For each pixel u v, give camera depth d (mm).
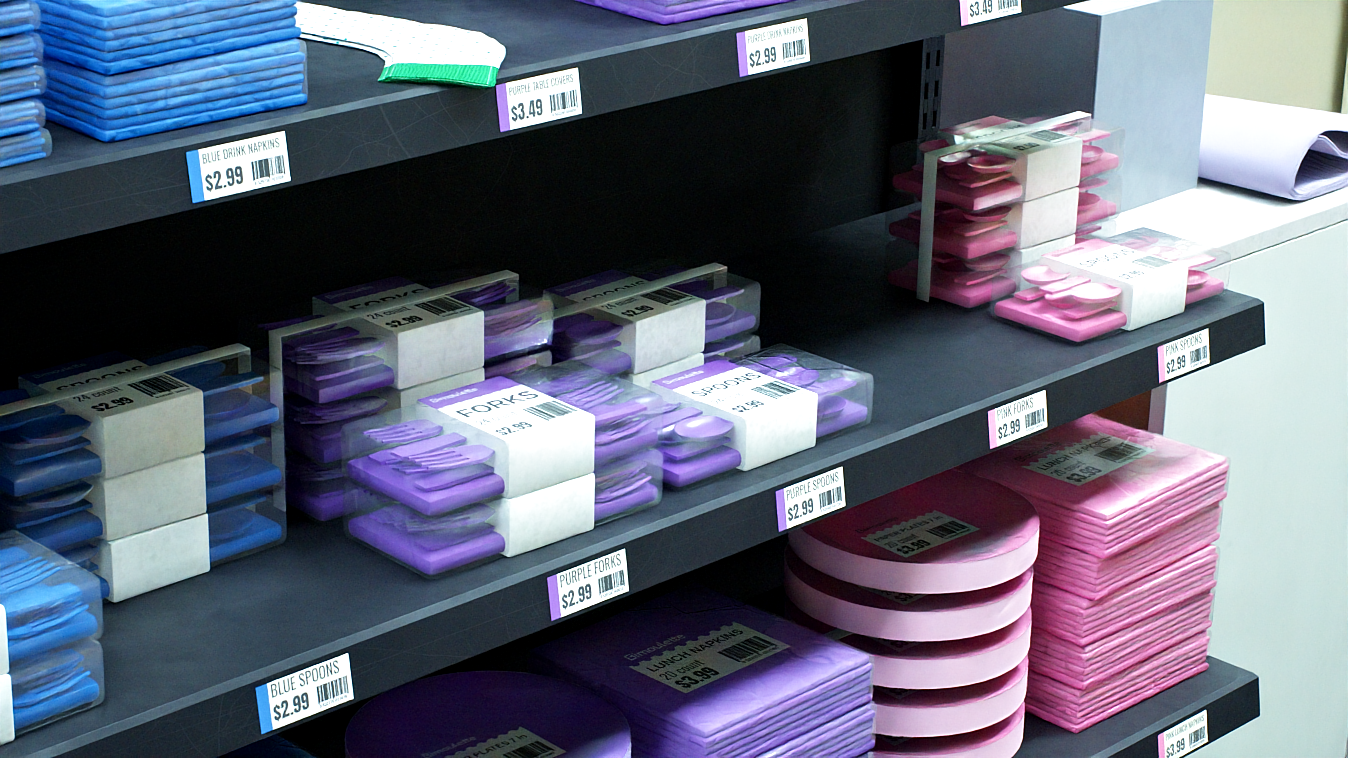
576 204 2080
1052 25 2315
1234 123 2452
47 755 1401
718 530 1720
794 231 2266
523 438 1616
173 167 1418
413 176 1958
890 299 2088
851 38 1762
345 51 1603
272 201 1875
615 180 2103
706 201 2181
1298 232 2387
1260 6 3634
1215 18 3567
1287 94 3737
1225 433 2389
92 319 1796
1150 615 2120
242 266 1871
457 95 1543
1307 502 2523
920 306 2075
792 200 2254
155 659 1501
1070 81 2316
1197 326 2053
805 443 1801
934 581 1931
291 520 1678
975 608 1949
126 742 1431
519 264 2055
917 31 1805
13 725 1408
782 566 2371
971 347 1994
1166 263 2066
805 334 2011
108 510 1544
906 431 1840
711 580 2309
